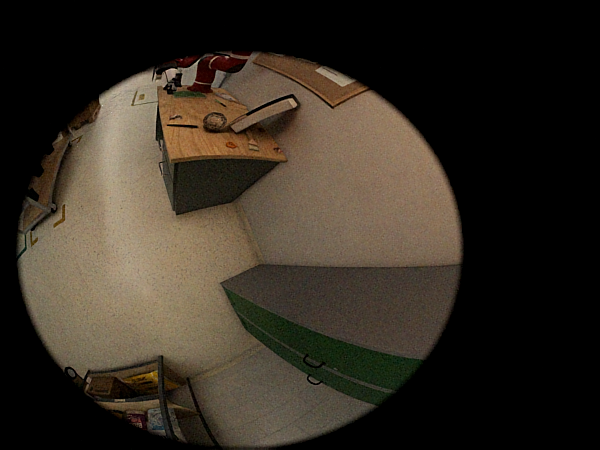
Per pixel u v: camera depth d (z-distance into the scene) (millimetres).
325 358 292
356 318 254
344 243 545
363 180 338
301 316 387
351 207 445
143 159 848
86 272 615
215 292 1108
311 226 682
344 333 231
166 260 953
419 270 200
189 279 1022
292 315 412
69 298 472
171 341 880
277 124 479
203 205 1025
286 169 633
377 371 102
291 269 865
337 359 242
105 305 668
